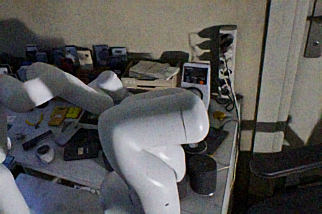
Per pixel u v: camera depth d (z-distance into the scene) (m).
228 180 1.011
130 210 0.553
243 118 1.292
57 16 1.496
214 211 0.879
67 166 1.216
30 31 1.663
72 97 0.946
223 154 1.031
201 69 1.140
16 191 0.953
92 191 1.462
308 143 1.269
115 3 1.284
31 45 1.724
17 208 0.963
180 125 0.442
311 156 0.998
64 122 1.465
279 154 1.041
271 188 1.434
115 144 0.465
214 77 1.187
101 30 1.407
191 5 1.123
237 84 1.214
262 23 1.034
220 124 1.147
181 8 1.149
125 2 1.257
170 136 0.453
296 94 1.168
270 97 1.160
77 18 1.438
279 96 1.140
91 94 0.938
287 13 0.966
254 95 1.204
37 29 1.625
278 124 1.220
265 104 1.188
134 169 0.458
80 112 1.484
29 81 0.781
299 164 0.988
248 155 1.394
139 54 1.375
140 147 0.480
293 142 1.295
